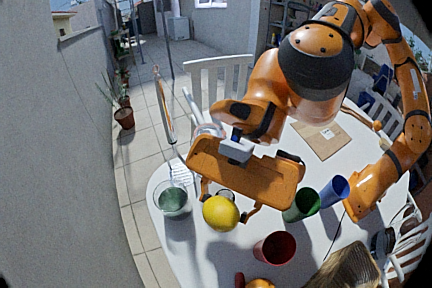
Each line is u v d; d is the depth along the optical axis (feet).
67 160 1.875
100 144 3.711
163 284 2.181
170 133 1.016
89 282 0.917
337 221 1.002
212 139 0.866
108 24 9.002
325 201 1.039
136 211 3.365
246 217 0.740
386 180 0.735
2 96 0.503
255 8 6.340
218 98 6.533
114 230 2.487
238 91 3.578
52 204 1.133
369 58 11.442
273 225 1.104
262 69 0.789
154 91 7.165
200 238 1.071
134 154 4.592
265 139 0.762
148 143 4.894
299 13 6.956
